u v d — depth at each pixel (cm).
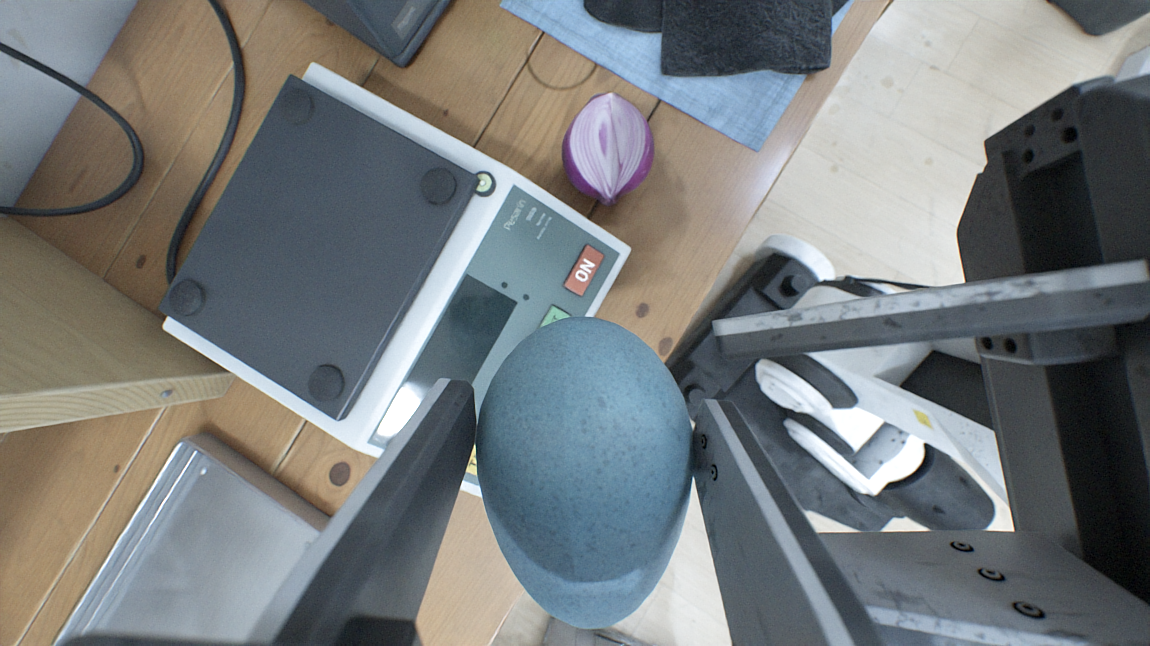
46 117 35.2
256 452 33.2
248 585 32.4
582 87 32.2
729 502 7.5
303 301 24.8
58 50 33.8
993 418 9.2
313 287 24.8
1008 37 106.0
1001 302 6.0
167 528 33.1
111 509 34.0
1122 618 6.0
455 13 33.4
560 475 7.4
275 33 34.6
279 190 25.2
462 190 24.3
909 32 107.9
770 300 88.6
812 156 108.6
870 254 106.5
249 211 25.3
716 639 105.7
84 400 24.1
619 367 8.4
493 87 32.9
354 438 25.8
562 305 27.8
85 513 34.2
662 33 31.2
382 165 24.8
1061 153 6.6
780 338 7.4
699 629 106.2
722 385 89.5
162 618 32.8
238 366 26.6
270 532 32.4
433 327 25.9
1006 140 7.7
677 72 31.1
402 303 24.3
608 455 7.4
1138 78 5.5
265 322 25.0
